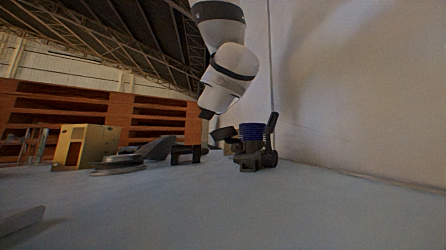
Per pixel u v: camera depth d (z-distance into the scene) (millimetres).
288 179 125
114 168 171
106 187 119
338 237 50
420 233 51
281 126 325
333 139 194
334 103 195
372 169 148
